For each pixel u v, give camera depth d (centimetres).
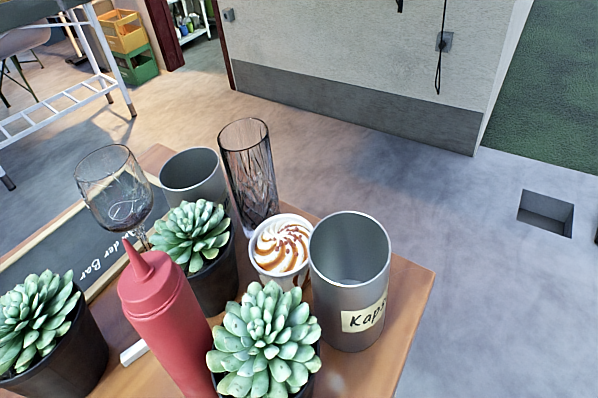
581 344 128.7
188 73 355.7
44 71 411.6
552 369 123.9
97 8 354.4
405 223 180.0
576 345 128.6
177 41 359.4
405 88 213.8
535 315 138.3
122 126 291.3
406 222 180.4
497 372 125.3
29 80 395.8
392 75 214.4
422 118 216.3
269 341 27.6
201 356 30.8
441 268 158.5
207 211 38.5
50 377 32.9
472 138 203.8
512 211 177.3
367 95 231.6
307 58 246.8
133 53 334.1
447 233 172.2
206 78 341.4
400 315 40.3
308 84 257.6
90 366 37.0
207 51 394.7
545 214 187.8
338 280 44.1
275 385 26.9
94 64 303.1
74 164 257.8
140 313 25.2
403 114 222.9
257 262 42.5
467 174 200.6
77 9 345.0
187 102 308.9
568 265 152.1
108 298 46.8
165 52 350.8
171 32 349.5
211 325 42.2
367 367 36.6
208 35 415.6
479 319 139.8
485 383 123.2
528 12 350.7
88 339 36.3
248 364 27.2
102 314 45.1
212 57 379.6
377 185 203.0
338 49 227.6
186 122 283.3
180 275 27.4
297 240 42.5
